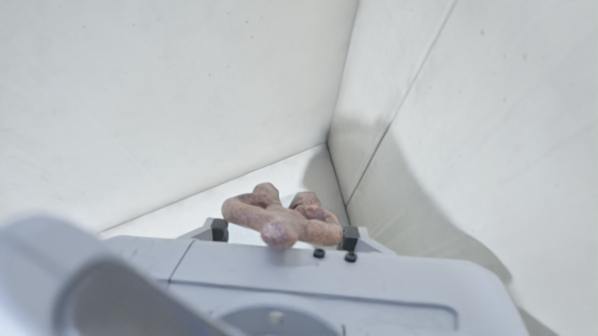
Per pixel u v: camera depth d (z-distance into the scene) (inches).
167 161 13.07
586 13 3.52
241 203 6.91
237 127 12.17
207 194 16.48
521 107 4.63
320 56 9.88
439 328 4.51
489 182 5.66
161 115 10.44
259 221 6.24
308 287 5.09
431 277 5.21
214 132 12.08
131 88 9.08
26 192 12.44
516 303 5.87
